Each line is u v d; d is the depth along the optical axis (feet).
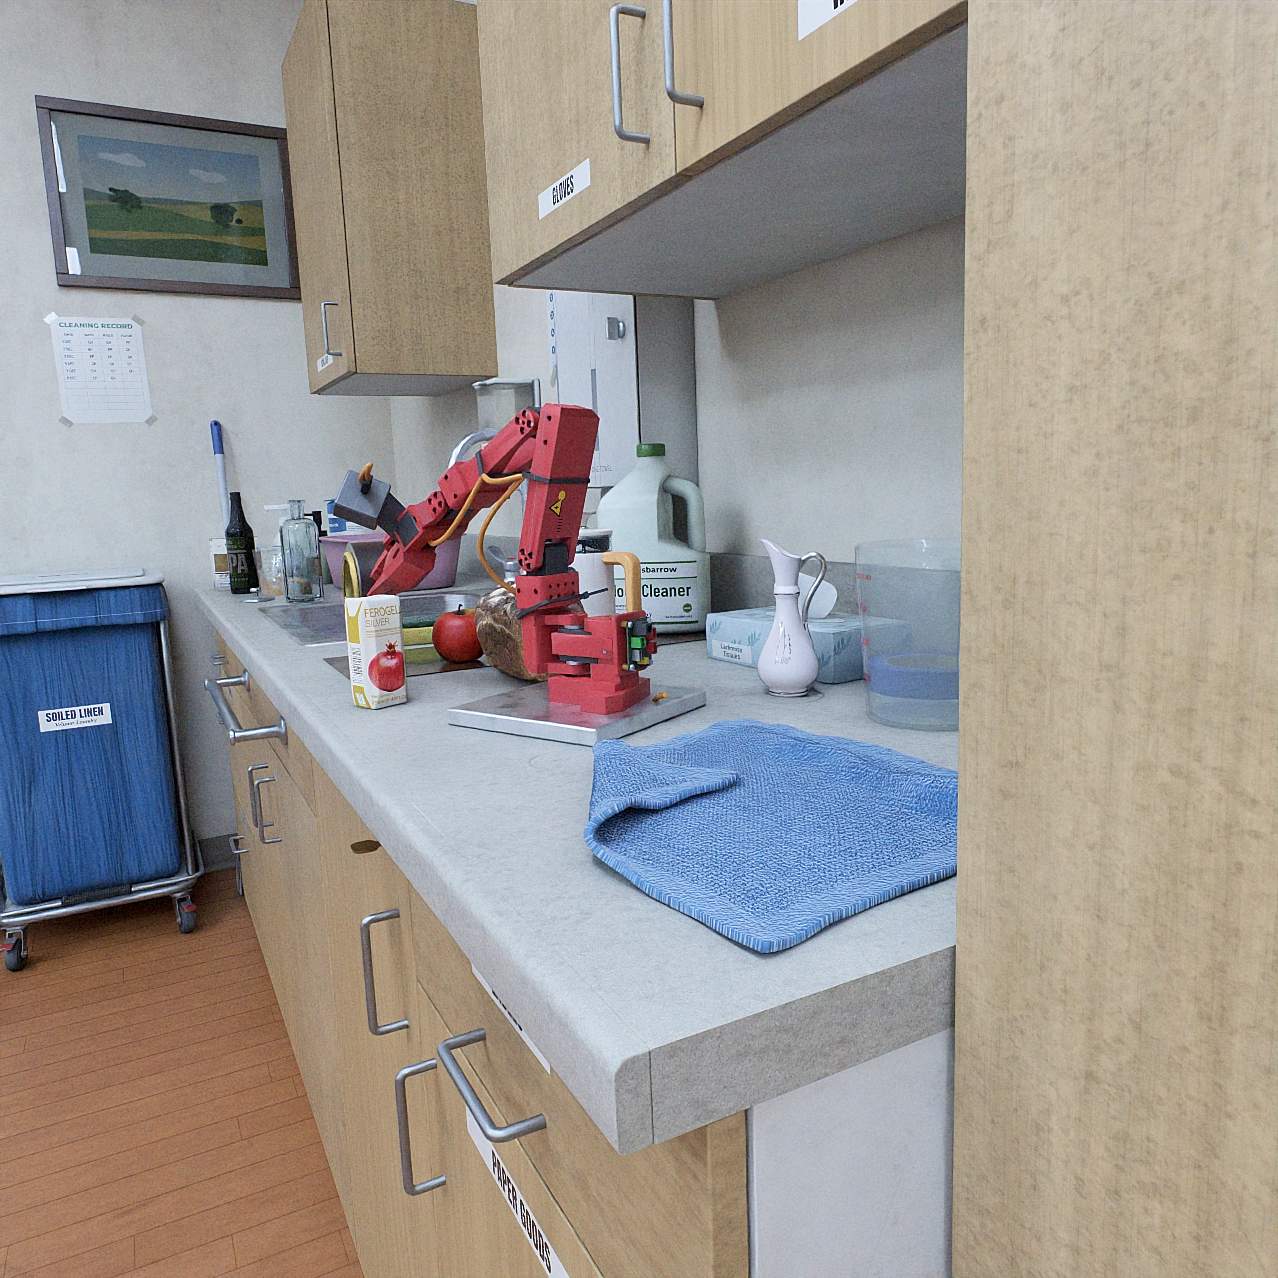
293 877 4.863
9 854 7.626
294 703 3.211
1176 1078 1.065
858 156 2.568
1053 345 1.105
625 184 2.936
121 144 8.534
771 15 2.247
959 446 3.291
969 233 1.193
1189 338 0.966
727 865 1.645
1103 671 1.092
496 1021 1.975
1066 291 1.083
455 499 2.897
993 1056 1.303
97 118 8.430
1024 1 1.091
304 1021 5.111
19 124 8.204
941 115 2.299
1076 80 1.045
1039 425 1.133
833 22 2.068
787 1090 1.248
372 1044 3.319
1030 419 1.143
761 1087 1.227
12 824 7.603
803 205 3.005
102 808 7.888
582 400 5.099
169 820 8.141
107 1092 6.041
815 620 3.380
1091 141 1.037
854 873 1.592
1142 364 1.012
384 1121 3.270
